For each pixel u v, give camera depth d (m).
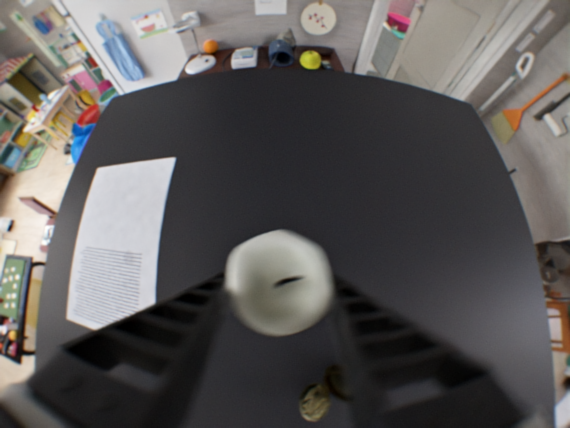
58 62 1.457
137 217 0.347
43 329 0.221
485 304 0.288
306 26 0.696
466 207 0.379
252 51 0.690
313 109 0.463
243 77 0.515
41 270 0.987
